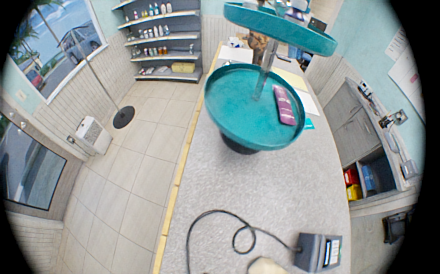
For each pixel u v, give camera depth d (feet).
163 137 4.786
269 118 0.775
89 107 3.988
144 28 4.932
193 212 0.824
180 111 5.491
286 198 0.851
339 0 1.928
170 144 4.627
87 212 2.978
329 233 0.630
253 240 0.708
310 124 1.249
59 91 2.332
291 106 0.846
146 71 6.743
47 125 2.067
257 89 0.780
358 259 1.613
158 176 3.979
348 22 2.258
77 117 3.418
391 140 1.096
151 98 6.019
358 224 2.405
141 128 5.021
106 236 2.699
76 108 3.300
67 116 2.915
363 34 1.960
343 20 2.345
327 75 4.750
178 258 0.645
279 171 0.975
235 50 2.216
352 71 3.080
